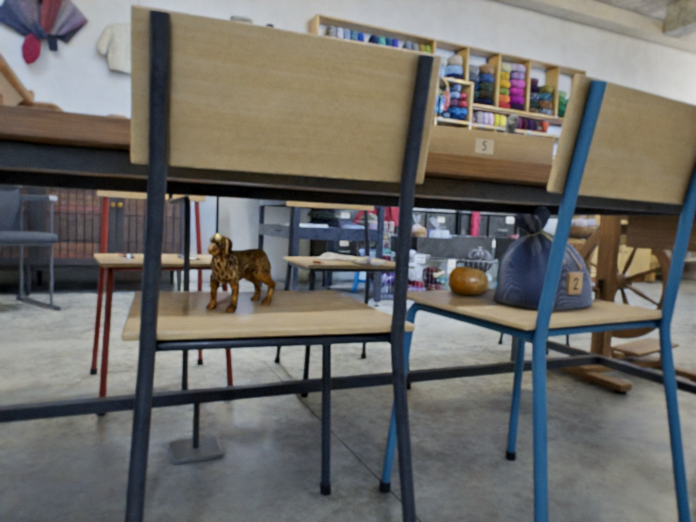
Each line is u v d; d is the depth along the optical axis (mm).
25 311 3039
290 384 1384
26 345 2277
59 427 1428
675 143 875
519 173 1080
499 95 5655
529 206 2121
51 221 3112
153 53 553
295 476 1208
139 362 628
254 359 2203
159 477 1178
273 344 703
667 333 967
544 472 788
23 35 4019
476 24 5649
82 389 1742
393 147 692
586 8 5845
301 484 1173
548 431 1543
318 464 1273
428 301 1014
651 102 817
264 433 1444
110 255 1777
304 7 4878
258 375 1979
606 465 1333
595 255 6111
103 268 1829
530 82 5801
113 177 1501
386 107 673
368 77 654
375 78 657
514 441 1328
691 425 1641
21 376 1851
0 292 3693
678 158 891
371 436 1454
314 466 1261
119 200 3750
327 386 1087
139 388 625
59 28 4041
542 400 798
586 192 809
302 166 660
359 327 730
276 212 4941
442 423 1572
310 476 1211
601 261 2125
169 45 562
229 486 1151
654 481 1257
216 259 784
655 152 858
